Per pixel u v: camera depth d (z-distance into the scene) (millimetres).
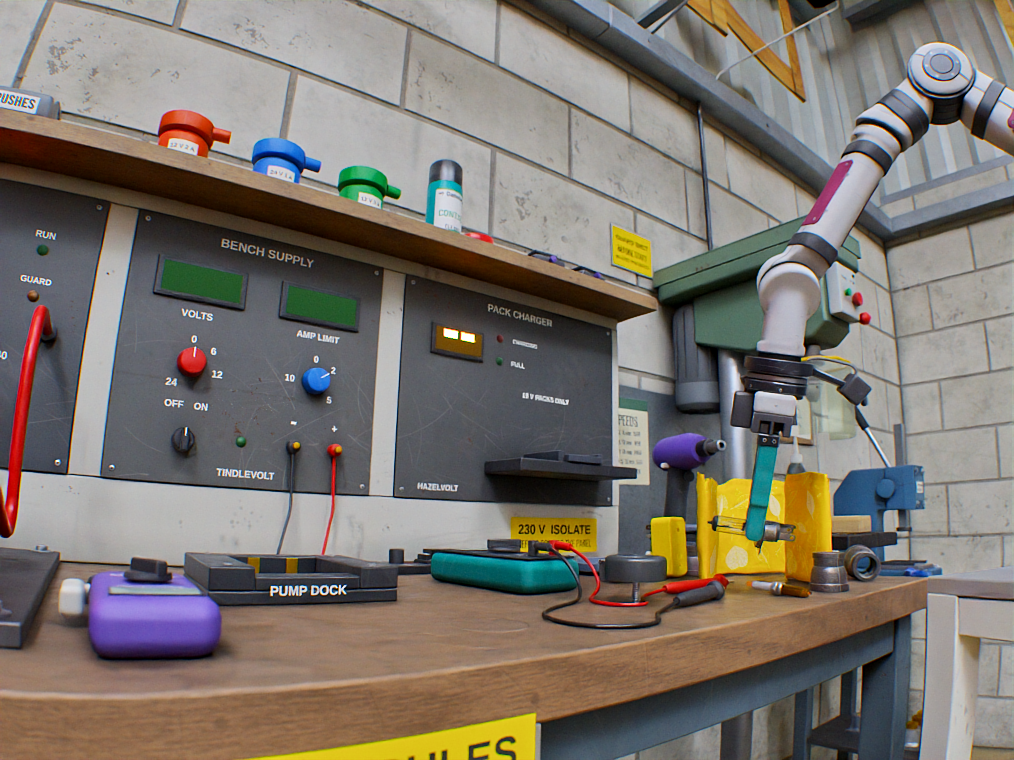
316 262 898
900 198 2661
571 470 1002
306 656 328
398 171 1181
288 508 831
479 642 390
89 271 712
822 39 3188
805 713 1571
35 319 565
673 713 449
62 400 678
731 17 2169
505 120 1366
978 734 2022
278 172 866
